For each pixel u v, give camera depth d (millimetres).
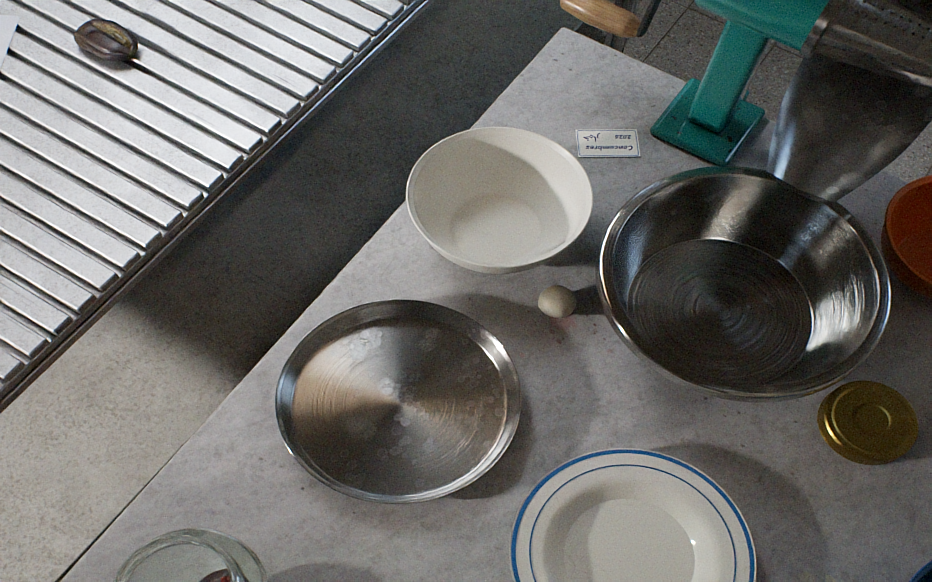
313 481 823
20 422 1481
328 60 1081
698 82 1017
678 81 1032
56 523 1415
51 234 961
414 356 875
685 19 2199
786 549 812
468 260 845
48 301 940
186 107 1035
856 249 858
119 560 788
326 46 1079
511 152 932
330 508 813
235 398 854
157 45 1072
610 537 806
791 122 849
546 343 889
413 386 862
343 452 832
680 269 924
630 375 878
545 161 925
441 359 875
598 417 859
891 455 835
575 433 851
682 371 789
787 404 871
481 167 942
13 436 1471
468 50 1841
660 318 900
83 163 998
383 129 1751
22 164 995
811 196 832
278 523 806
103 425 1484
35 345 906
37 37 1076
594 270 925
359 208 1674
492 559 799
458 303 904
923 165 2041
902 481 843
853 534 820
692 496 812
